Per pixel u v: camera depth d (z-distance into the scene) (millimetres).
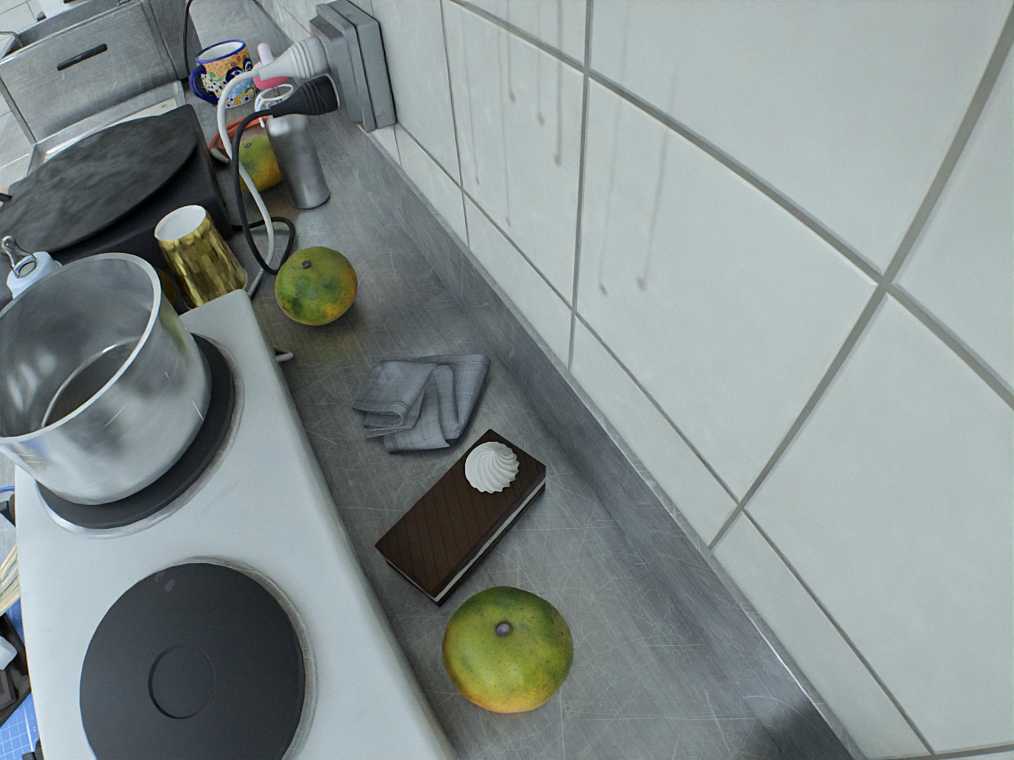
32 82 787
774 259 181
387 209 657
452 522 384
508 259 402
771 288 188
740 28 146
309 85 462
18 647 356
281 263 599
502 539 418
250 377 421
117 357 417
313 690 287
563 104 250
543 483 426
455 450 464
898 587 183
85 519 341
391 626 368
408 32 372
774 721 309
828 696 254
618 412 350
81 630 305
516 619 323
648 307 267
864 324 157
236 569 328
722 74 161
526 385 474
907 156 120
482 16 273
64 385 399
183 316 465
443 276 562
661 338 269
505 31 261
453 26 307
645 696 347
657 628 374
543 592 393
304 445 404
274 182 683
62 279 359
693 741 327
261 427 394
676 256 230
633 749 327
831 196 148
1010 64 86
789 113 147
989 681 151
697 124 183
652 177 219
